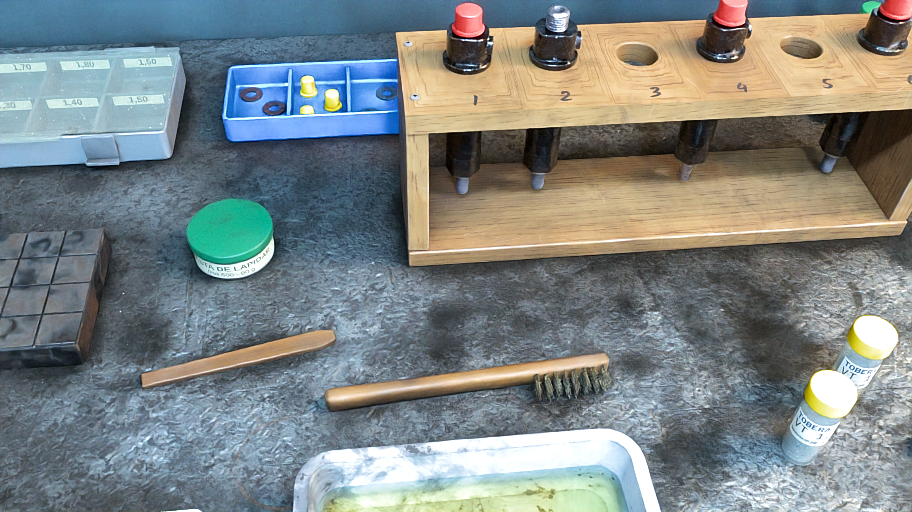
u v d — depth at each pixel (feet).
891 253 2.002
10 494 1.534
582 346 1.793
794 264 1.971
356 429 1.643
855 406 1.703
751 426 1.666
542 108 1.655
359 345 1.783
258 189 2.111
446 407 1.681
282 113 2.303
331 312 1.843
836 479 1.589
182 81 2.357
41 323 1.714
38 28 2.530
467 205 2.019
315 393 1.698
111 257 1.942
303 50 2.541
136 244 1.972
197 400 1.681
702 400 1.705
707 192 2.069
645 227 1.980
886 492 1.573
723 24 1.735
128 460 1.587
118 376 1.716
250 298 1.866
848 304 1.890
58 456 1.589
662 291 1.905
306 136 2.241
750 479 1.586
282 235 2.002
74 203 2.063
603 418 1.671
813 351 1.797
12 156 2.118
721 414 1.683
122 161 2.168
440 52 1.782
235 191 2.105
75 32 2.552
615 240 1.950
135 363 1.739
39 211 2.041
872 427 1.670
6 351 1.678
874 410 1.697
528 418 1.668
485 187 2.065
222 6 2.542
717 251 1.995
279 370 1.735
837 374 1.505
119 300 1.854
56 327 1.708
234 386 1.706
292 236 2.001
